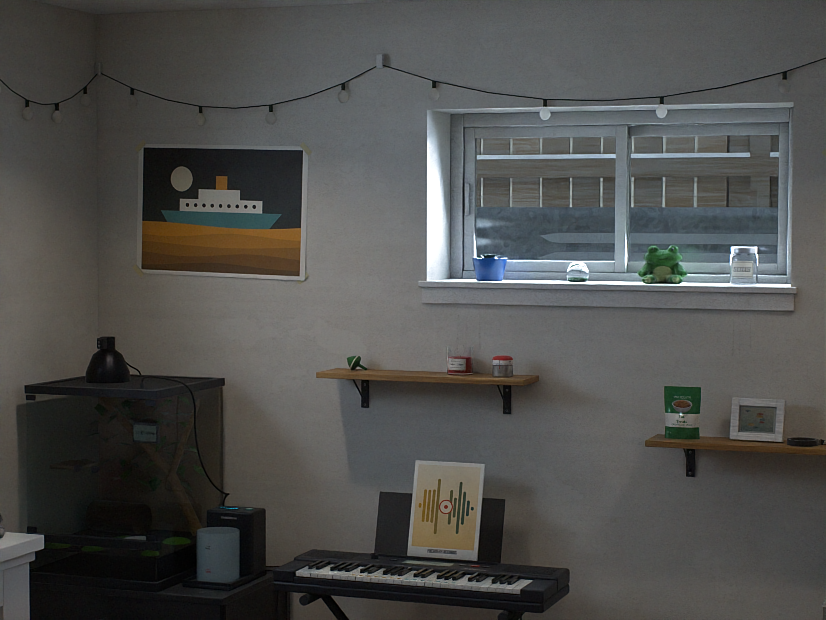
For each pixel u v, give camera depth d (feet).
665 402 16.427
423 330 17.526
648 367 16.746
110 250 18.722
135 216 18.597
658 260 16.915
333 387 17.897
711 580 16.635
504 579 16.122
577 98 16.859
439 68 17.332
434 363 17.502
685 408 16.345
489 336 17.287
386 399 17.701
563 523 17.116
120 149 18.620
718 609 16.625
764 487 16.417
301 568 16.772
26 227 17.470
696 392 16.334
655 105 16.650
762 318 16.346
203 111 18.258
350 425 17.852
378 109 17.578
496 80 17.133
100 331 18.813
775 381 16.333
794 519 16.334
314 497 18.031
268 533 18.234
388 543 17.770
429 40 17.354
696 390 16.332
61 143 18.050
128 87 18.550
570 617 17.138
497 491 17.337
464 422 17.422
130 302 18.669
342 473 17.909
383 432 17.730
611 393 16.885
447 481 17.139
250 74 18.050
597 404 16.938
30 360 17.591
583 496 17.032
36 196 17.629
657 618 16.835
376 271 17.671
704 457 16.600
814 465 16.246
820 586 16.281
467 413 17.406
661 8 16.534
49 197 17.857
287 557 18.172
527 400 17.183
